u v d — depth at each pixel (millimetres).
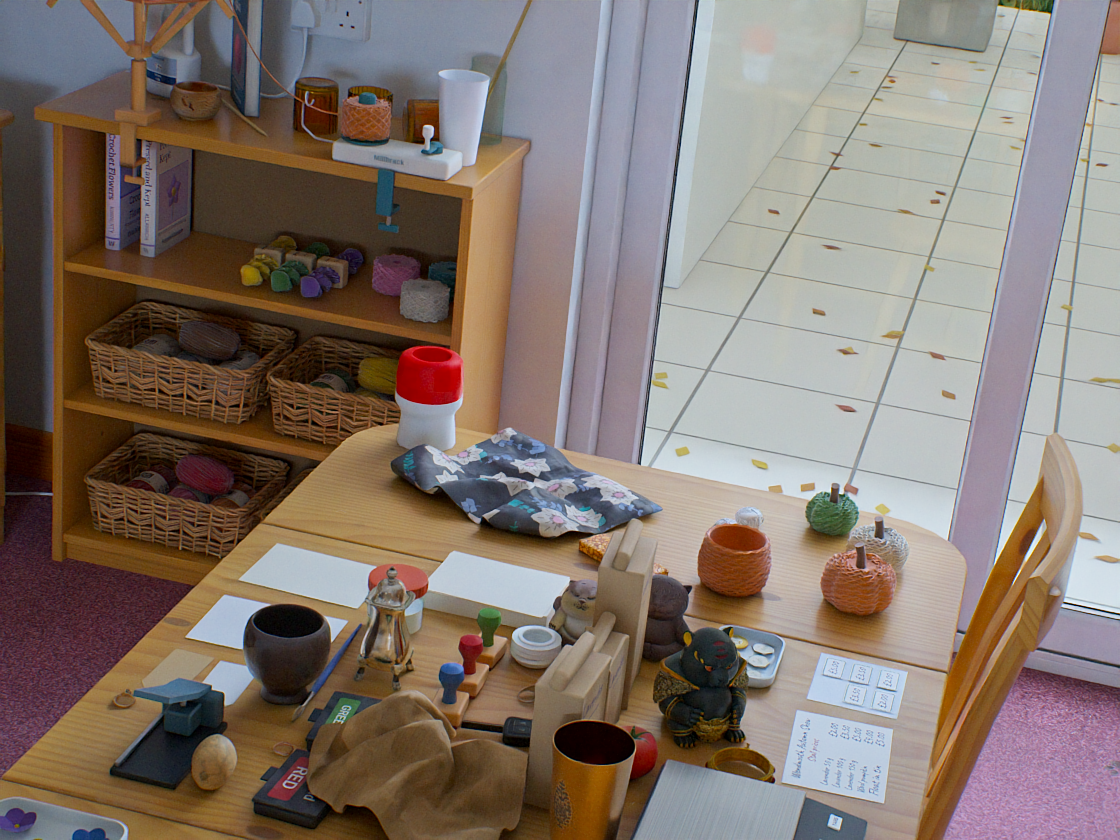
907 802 2024
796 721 2144
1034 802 3445
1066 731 3678
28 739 3297
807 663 2265
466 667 2119
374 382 3685
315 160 3385
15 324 4086
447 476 2591
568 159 3662
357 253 3729
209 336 3750
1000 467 3764
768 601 2395
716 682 2056
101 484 3801
